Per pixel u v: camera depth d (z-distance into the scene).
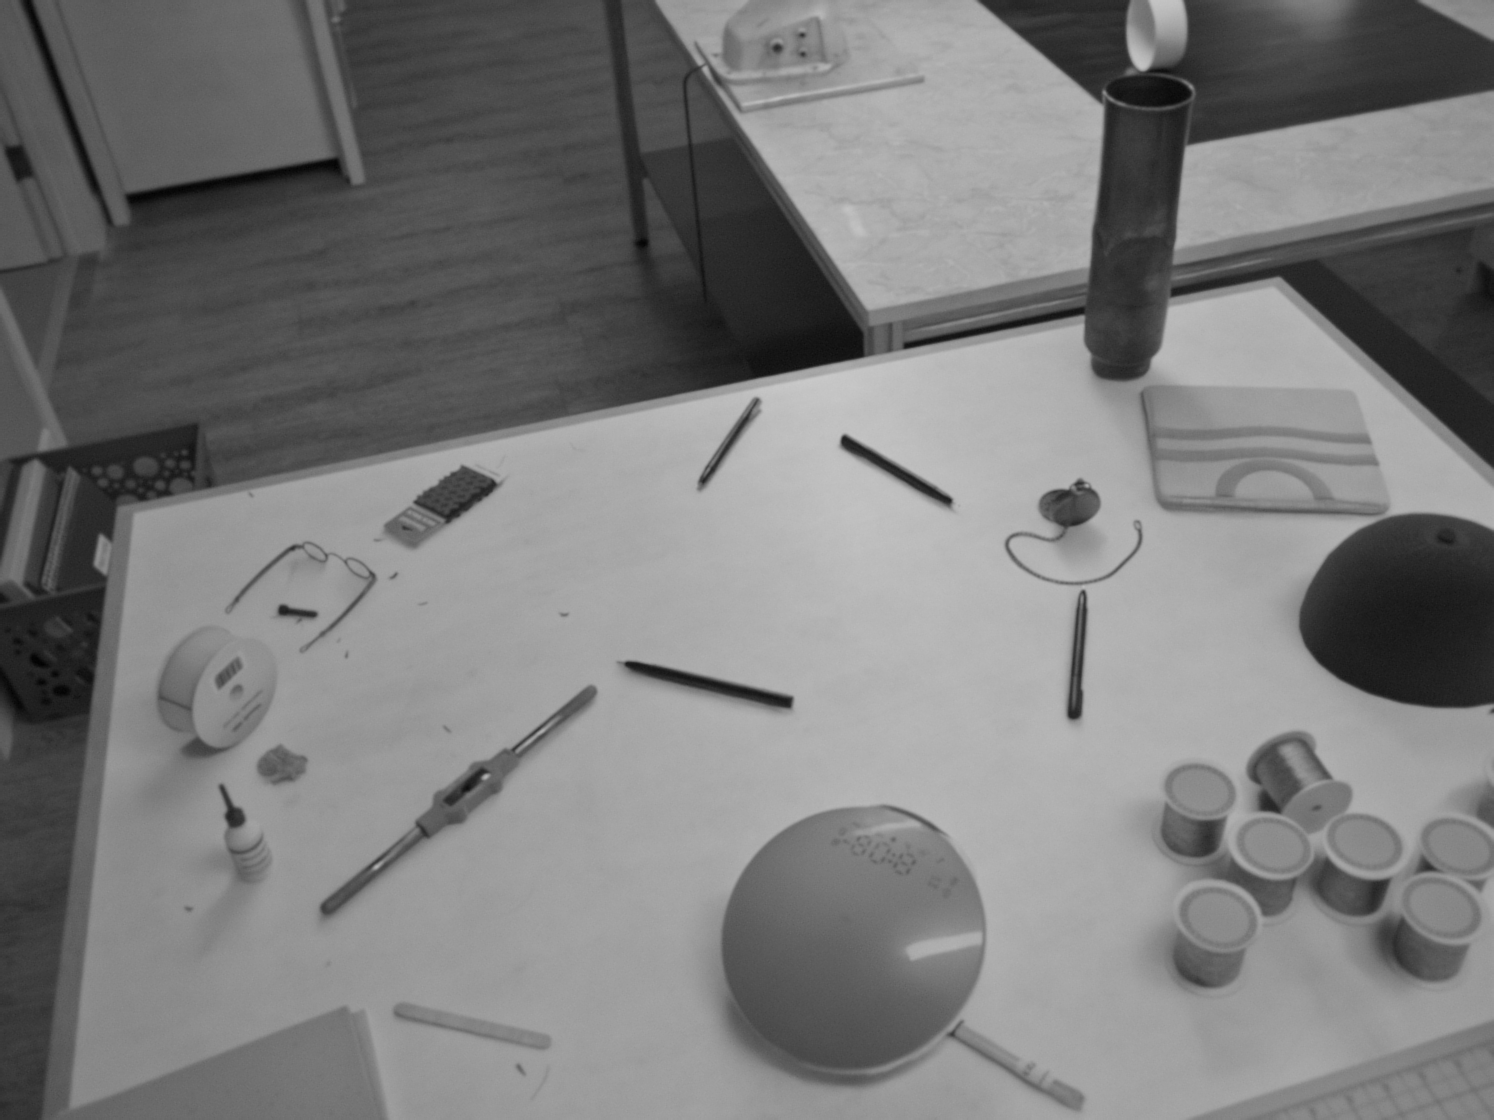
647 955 1.008
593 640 1.258
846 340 2.859
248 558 1.372
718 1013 0.970
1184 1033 0.939
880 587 1.290
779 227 3.238
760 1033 0.928
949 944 0.924
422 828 1.093
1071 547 1.317
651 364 3.265
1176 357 1.546
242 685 1.171
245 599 1.326
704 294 2.563
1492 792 1.027
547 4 5.125
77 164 3.762
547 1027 0.969
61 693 2.543
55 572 2.448
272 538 1.393
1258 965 0.974
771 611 1.274
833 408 1.508
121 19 3.720
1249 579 1.270
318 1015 0.967
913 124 2.163
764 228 3.238
